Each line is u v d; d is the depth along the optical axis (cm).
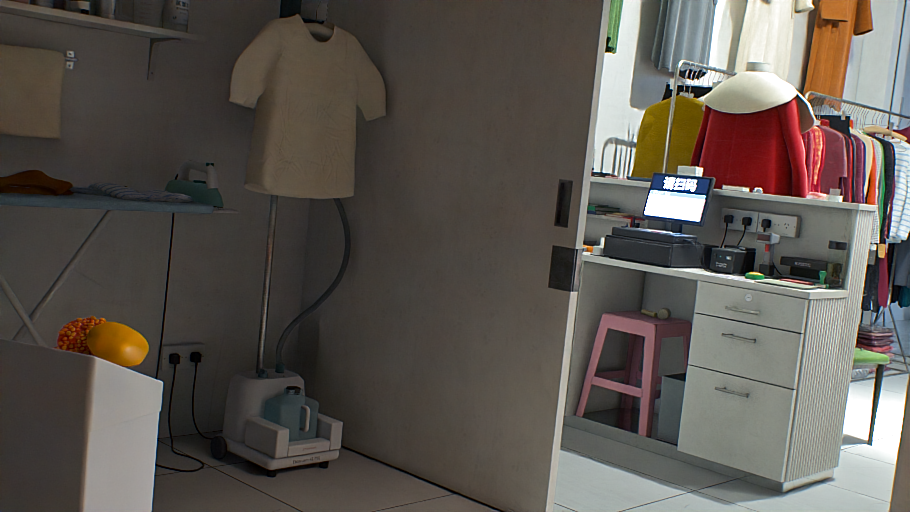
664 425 429.9
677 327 447.4
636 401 487.7
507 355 335.1
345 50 355.7
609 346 472.2
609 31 495.8
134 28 331.5
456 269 351.0
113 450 214.1
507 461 334.9
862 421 535.9
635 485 382.2
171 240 367.3
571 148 317.5
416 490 350.6
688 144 517.6
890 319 1022.0
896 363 747.6
